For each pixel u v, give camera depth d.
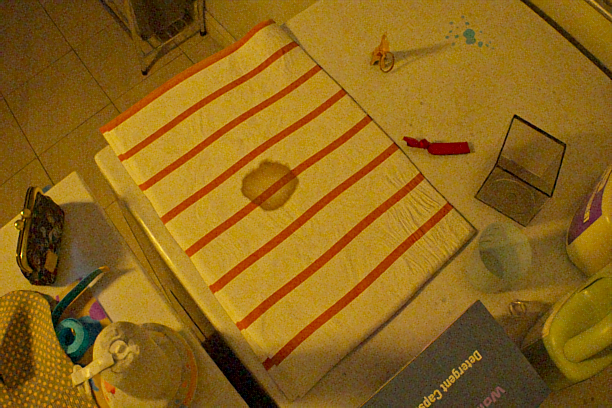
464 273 0.601
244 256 0.589
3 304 0.538
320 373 0.537
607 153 0.694
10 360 0.502
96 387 0.512
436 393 0.455
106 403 0.506
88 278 0.553
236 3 1.714
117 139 0.645
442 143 0.671
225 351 0.662
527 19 0.801
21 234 0.514
